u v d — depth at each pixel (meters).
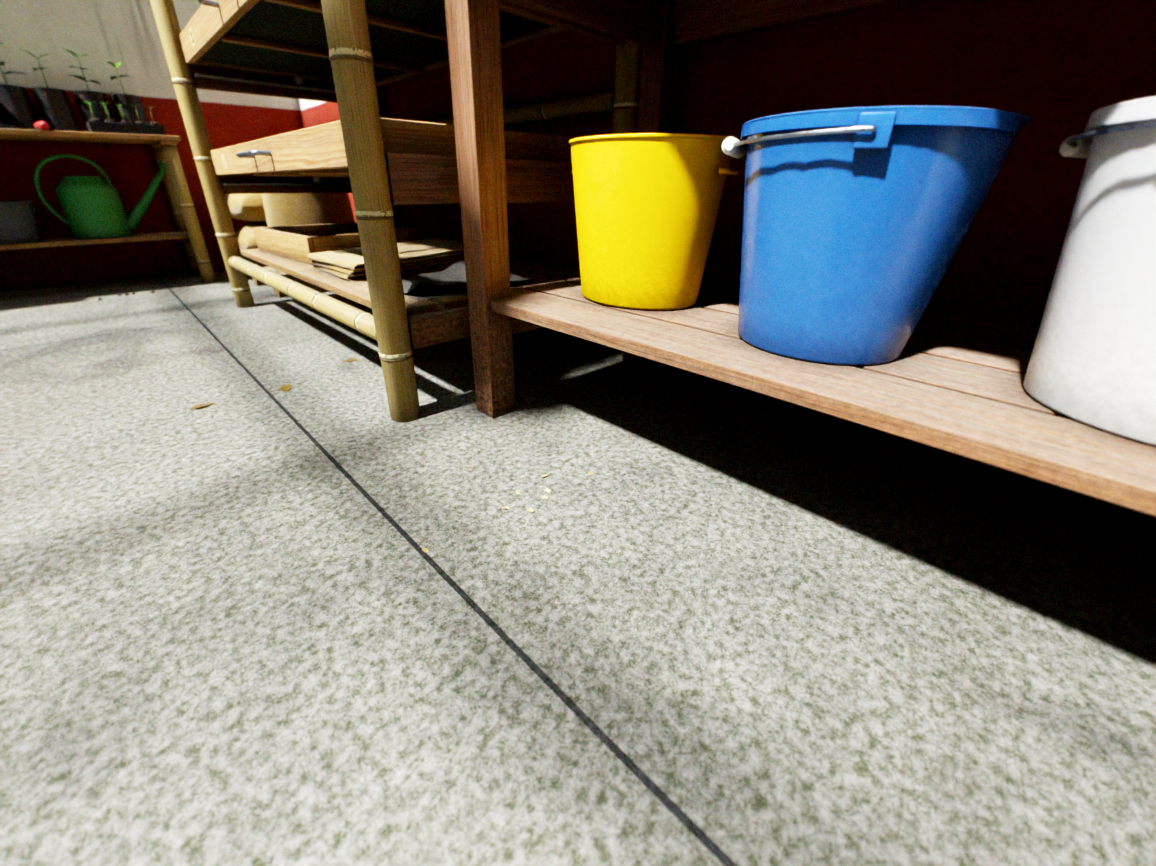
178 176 2.044
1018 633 0.508
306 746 0.398
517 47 1.332
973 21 0.688
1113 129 0.365
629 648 0.490
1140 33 0.584
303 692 0.441
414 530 0.653
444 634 0.502
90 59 1.979
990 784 0.376
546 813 0.358
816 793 0.371
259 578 0.568
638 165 0.694
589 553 0.616
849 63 0.811
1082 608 0.539
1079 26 0.618
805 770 0.386
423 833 0.345
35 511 0.675
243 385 1.110
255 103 2.415
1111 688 0.450
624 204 0.729
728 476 0.785
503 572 0.584
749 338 0.632
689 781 0.379
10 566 0.576
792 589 0.564
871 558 0.613
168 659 0.468
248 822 0.348
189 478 0.758
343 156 0.853
